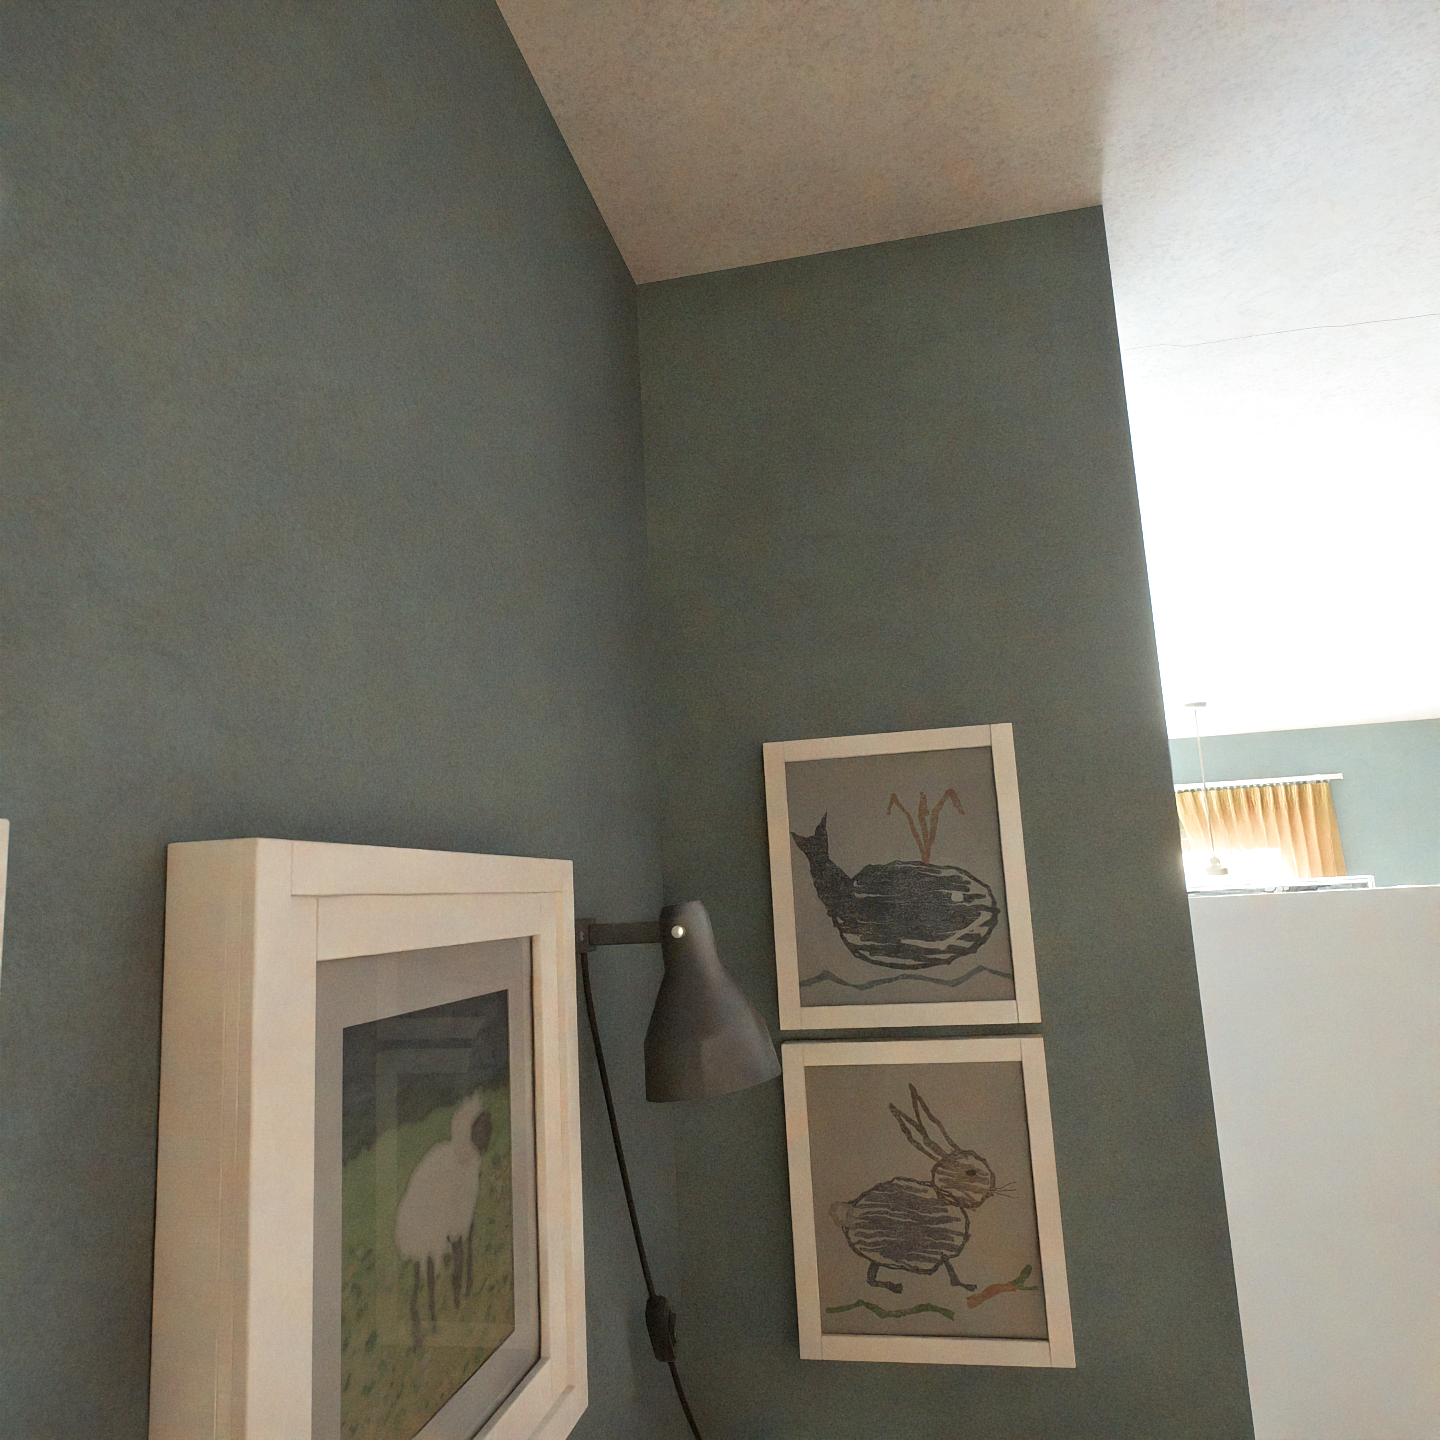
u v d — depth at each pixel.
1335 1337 1.565
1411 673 4.168
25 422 0.359
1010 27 0.915
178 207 0.447
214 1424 0.369
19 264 0.362
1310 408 1.708
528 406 0.856
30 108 0.373
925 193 1.128
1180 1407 0.978
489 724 0.724
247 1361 0.370
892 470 1.167
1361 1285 1.567
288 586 0.503
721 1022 0.810
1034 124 1.034
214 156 0.475
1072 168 1.101
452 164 0.743
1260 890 3.402
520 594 0.803
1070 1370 1.001
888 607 1.145
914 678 1.128
